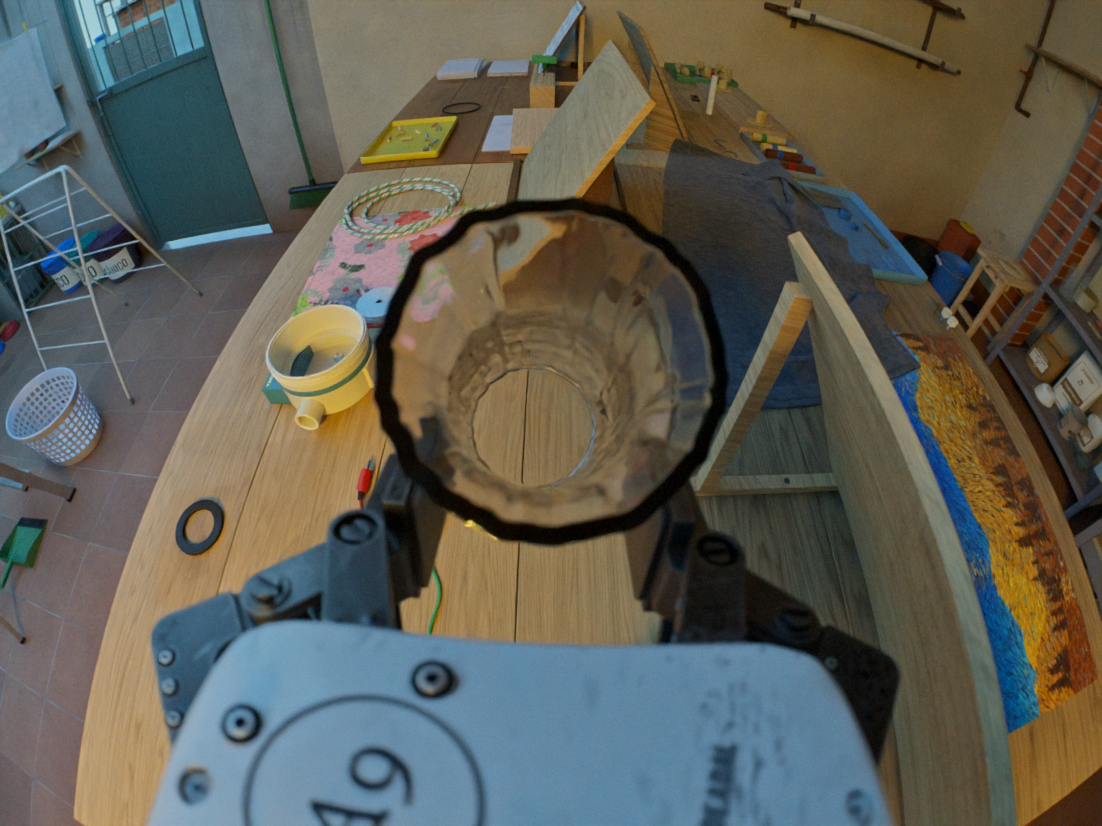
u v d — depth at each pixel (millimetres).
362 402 518
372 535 89
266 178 2031
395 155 941
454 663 58
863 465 253
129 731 268
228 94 1632
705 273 671
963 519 415
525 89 1336
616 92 513
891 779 266
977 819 81
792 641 77
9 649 820
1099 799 500
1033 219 1504
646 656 62
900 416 163
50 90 1190
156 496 429
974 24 1183
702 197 834
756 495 449
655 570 104
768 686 57
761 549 413
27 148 1182
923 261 2064
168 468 453
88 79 1345
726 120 1199
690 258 695
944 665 134
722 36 1538
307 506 434
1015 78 1310
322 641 58
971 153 1728
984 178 1793
